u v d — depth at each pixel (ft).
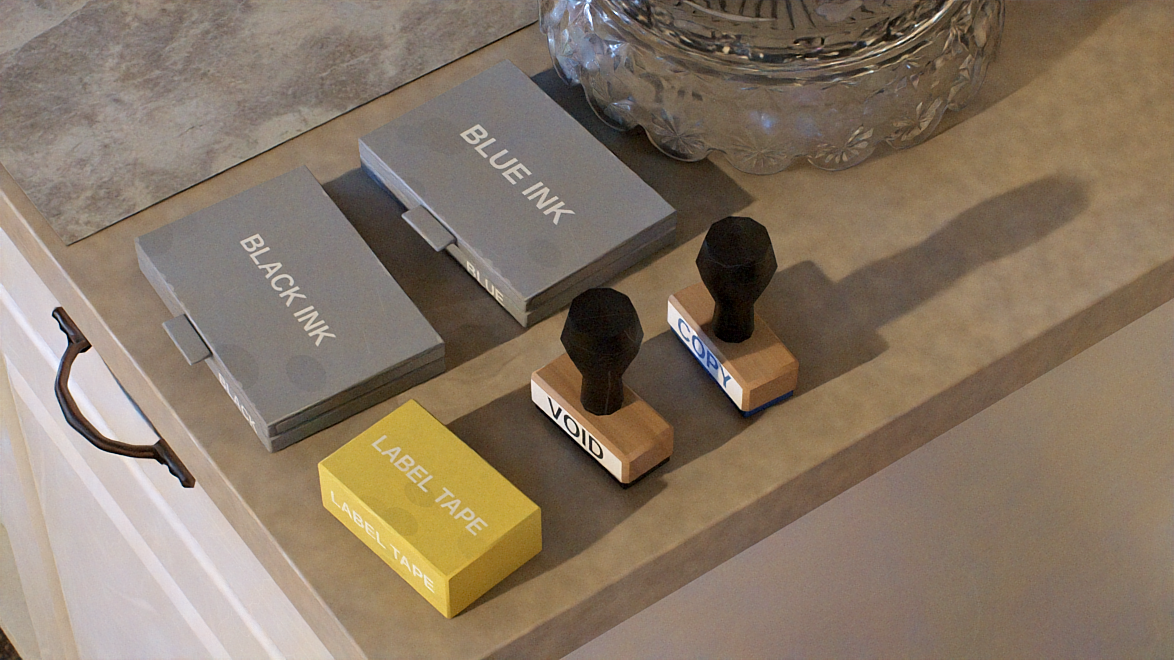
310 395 3.290
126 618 4.673
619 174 3.533
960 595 3.886
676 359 3.402
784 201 3.580
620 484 3.267
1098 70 3.742
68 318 3.948
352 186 3.599
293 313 3.376
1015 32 3.792
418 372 3.357
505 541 3.130
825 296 3.471
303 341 3.346
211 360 3.367
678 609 3.406
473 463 3.190
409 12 3.815
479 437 3.321
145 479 4.115
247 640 3.987
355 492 3.163
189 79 3.727
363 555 3.205
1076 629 4.225
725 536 3.273
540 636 3.159
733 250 3.216
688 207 3.573
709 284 3.241
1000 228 3.548
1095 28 3.797
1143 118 3.680
